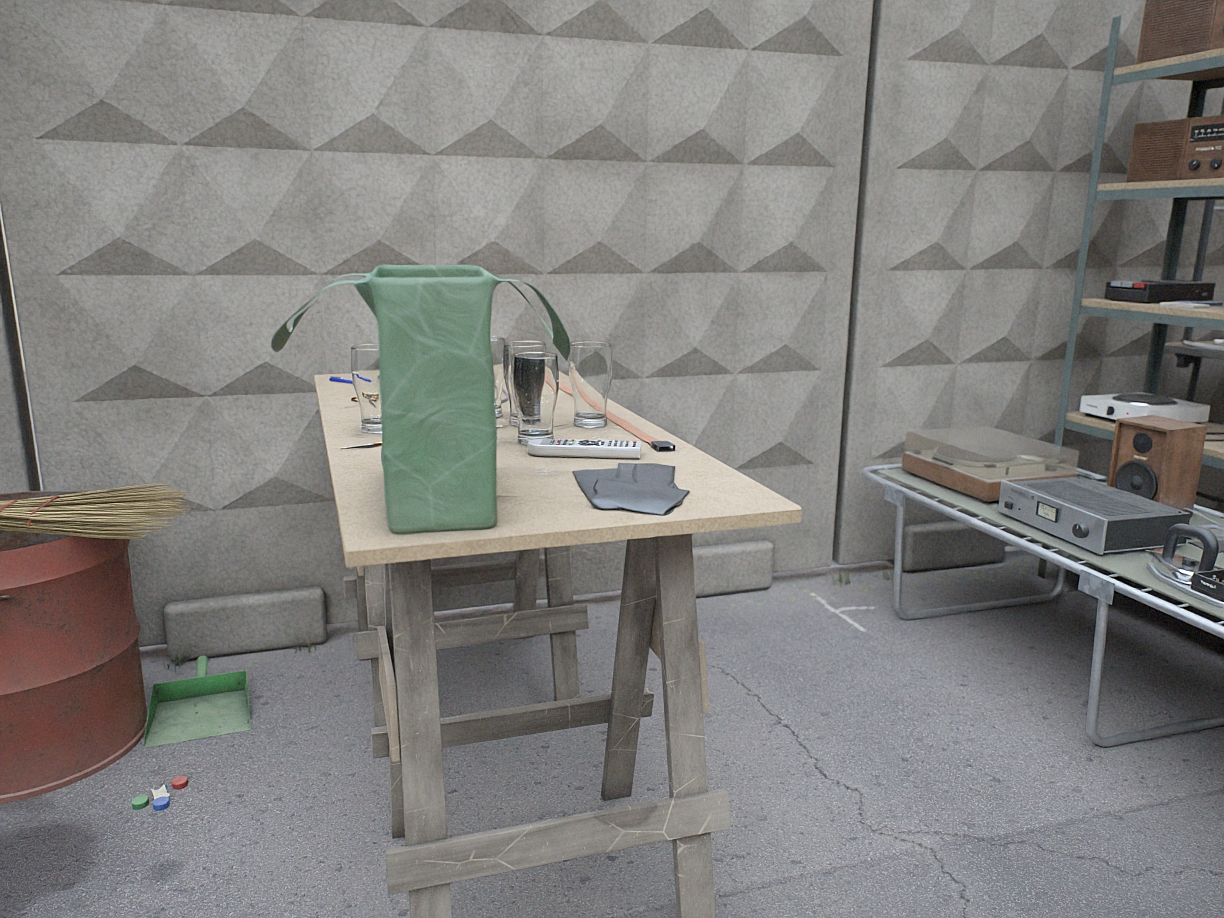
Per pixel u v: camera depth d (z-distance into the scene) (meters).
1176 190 2.641
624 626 1.746
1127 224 3.204
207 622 2.525
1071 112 3.031
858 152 2.841
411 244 2.487
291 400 2.496
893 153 2.878
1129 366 3.348
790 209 2.794
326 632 2.646
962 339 3.110
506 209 2.536
